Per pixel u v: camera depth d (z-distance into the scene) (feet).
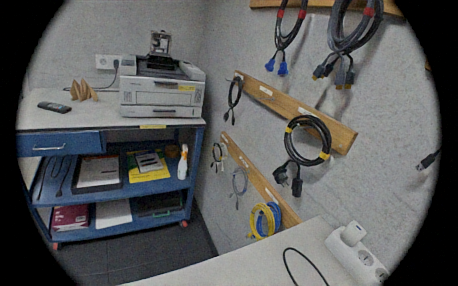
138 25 3.265
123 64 2.344
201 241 4.104
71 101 2.704
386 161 1.125
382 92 1.126
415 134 0.963
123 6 2.990
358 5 1.124
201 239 4.148
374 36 1.125
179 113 2.892
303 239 1.319
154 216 3.855
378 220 1.163
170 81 2.583
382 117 1.138
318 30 1.515
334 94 1.443
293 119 1.588
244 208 2.729
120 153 3.733
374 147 1.194
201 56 3.975
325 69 1.261
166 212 4.082
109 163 3.596
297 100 1.736
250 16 2.357
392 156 1.091
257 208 1.978
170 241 3.939
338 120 1.427
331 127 1.411
